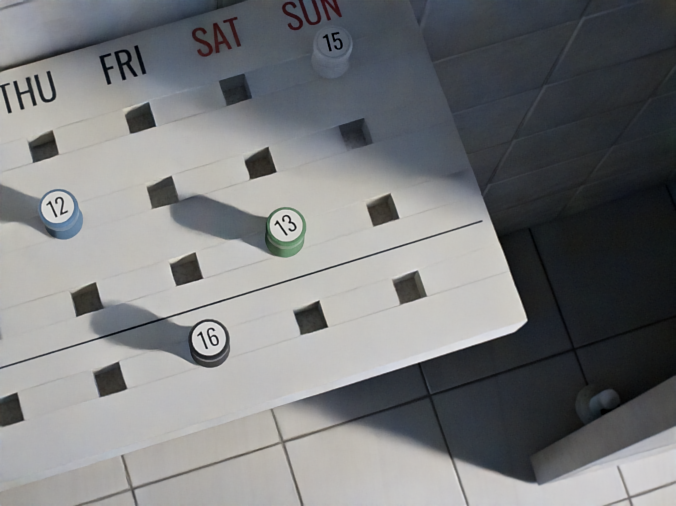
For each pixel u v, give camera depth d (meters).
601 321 1.832
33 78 0.868
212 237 0.837
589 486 1.771
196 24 0.877
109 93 0.865
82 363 0.817
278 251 0.828
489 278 0.828
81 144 0.855
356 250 0.834
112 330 0.822
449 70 1.150
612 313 1.835
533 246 1.863
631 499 1.766
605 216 1.873
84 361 0.817
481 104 1.268
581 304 1.839
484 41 1.109
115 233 0.839
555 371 1.814
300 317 0.843
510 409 1.801
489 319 0.821
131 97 0.864
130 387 0.812
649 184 1.843
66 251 0.836
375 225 0.859
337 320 0.822
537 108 1.336
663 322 1.831
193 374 0.814
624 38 1.212
